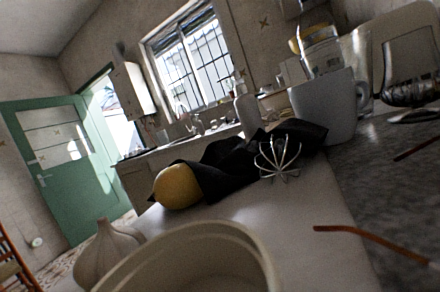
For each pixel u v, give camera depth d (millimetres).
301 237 117
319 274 89
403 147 170
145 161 1648
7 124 1957
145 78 2075
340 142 235
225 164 243
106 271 117
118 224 2530
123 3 1901
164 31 1889
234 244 89
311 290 83
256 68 1559
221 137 1255
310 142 204
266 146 244
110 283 80
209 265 102
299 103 241
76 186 2407
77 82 2612
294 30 1363
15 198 1951
